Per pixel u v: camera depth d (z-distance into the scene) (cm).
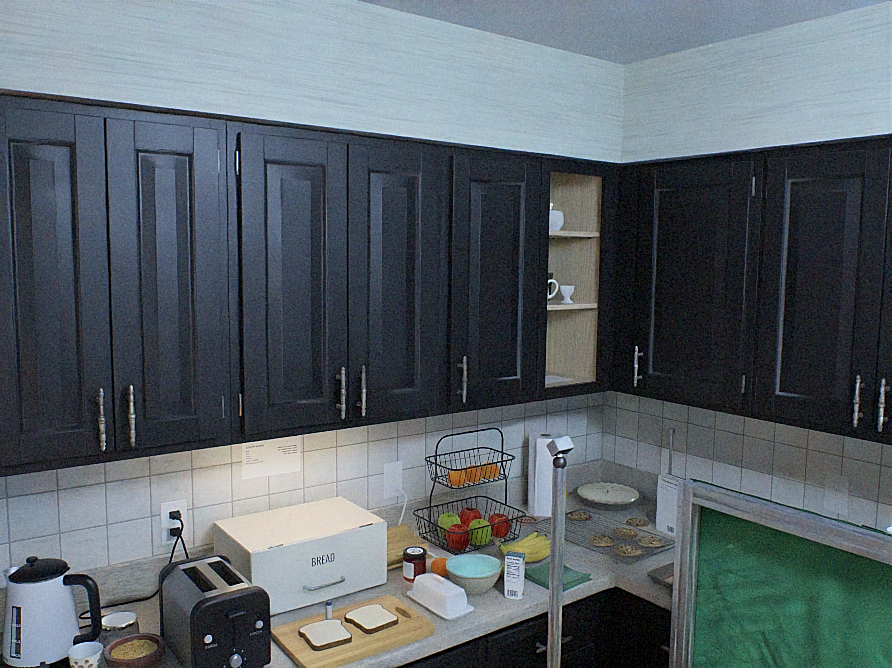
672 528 247.3
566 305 248.0
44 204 149.7
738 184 214.4
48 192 150.0
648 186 239.8
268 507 219.8
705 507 176.4
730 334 219.0
